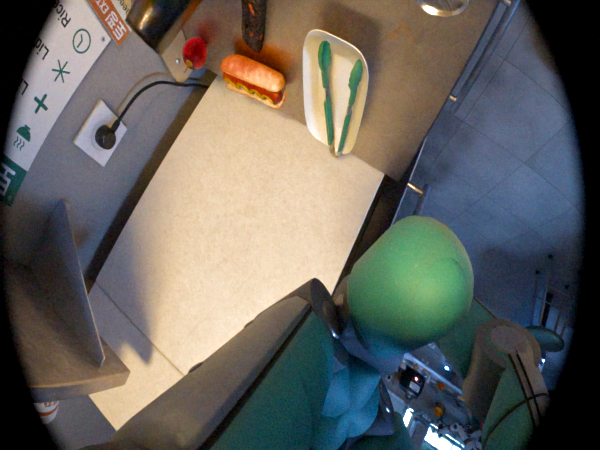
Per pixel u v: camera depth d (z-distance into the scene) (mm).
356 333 58
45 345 330
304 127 635
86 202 540
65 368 330
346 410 61
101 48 435
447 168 1720
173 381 520
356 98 409
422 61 305
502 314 2783
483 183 1603
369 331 54
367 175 593
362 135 487
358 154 541
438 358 3535
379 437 68
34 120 371
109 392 521
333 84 420
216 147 641
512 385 51
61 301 426
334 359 52
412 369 3660
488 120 1264
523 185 1396
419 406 3880
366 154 524
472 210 1864
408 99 363
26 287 392
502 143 1302
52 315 400
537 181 1306
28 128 366
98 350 401
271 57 470
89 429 830
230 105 668
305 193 594
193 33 551
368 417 65
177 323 547
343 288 68
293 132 634
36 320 353
